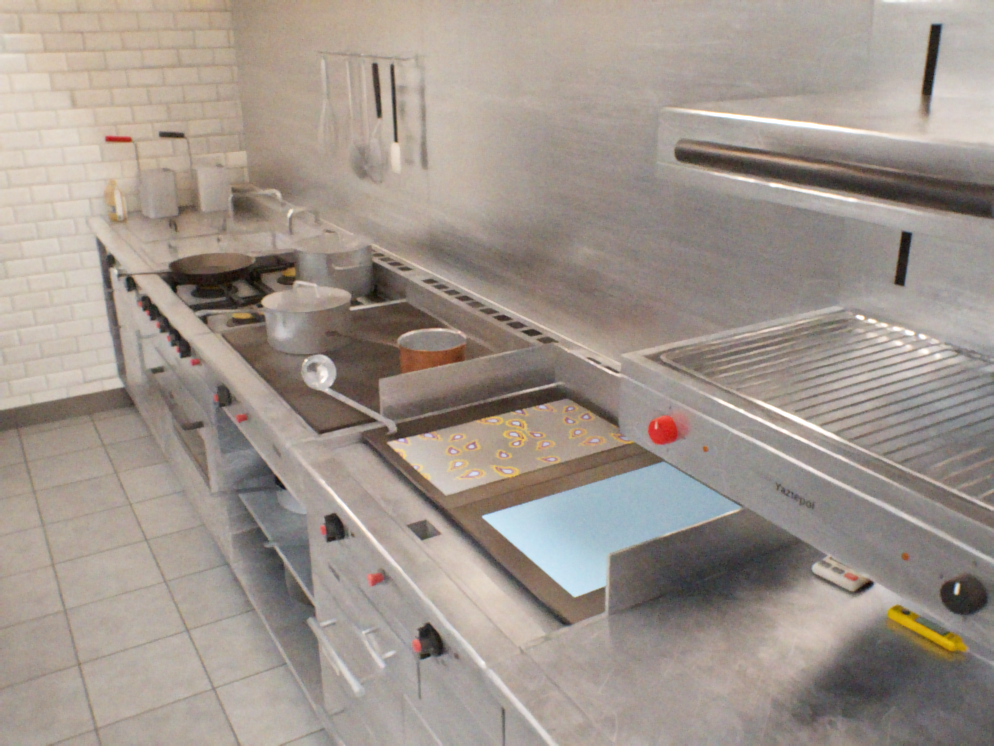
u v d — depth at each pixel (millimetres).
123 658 2678
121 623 2833
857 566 922
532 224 2301
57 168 3967
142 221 3967
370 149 3079
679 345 1226
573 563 1474
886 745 1098
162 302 2841
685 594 1386
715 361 1160
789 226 1593
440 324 2597
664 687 1196
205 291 3081
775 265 1637
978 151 772
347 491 1698
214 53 4145
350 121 3181
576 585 1417
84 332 4219
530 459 1814
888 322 1310
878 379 1168
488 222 2489
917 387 1142
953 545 822
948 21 1152
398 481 1793
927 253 1237
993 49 1110
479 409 2052
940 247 1219
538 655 1259
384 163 3002
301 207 3467
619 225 2000
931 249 1231
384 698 1737
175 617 2858
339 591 1862
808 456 951
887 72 1238
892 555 882
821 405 1033
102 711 2474
